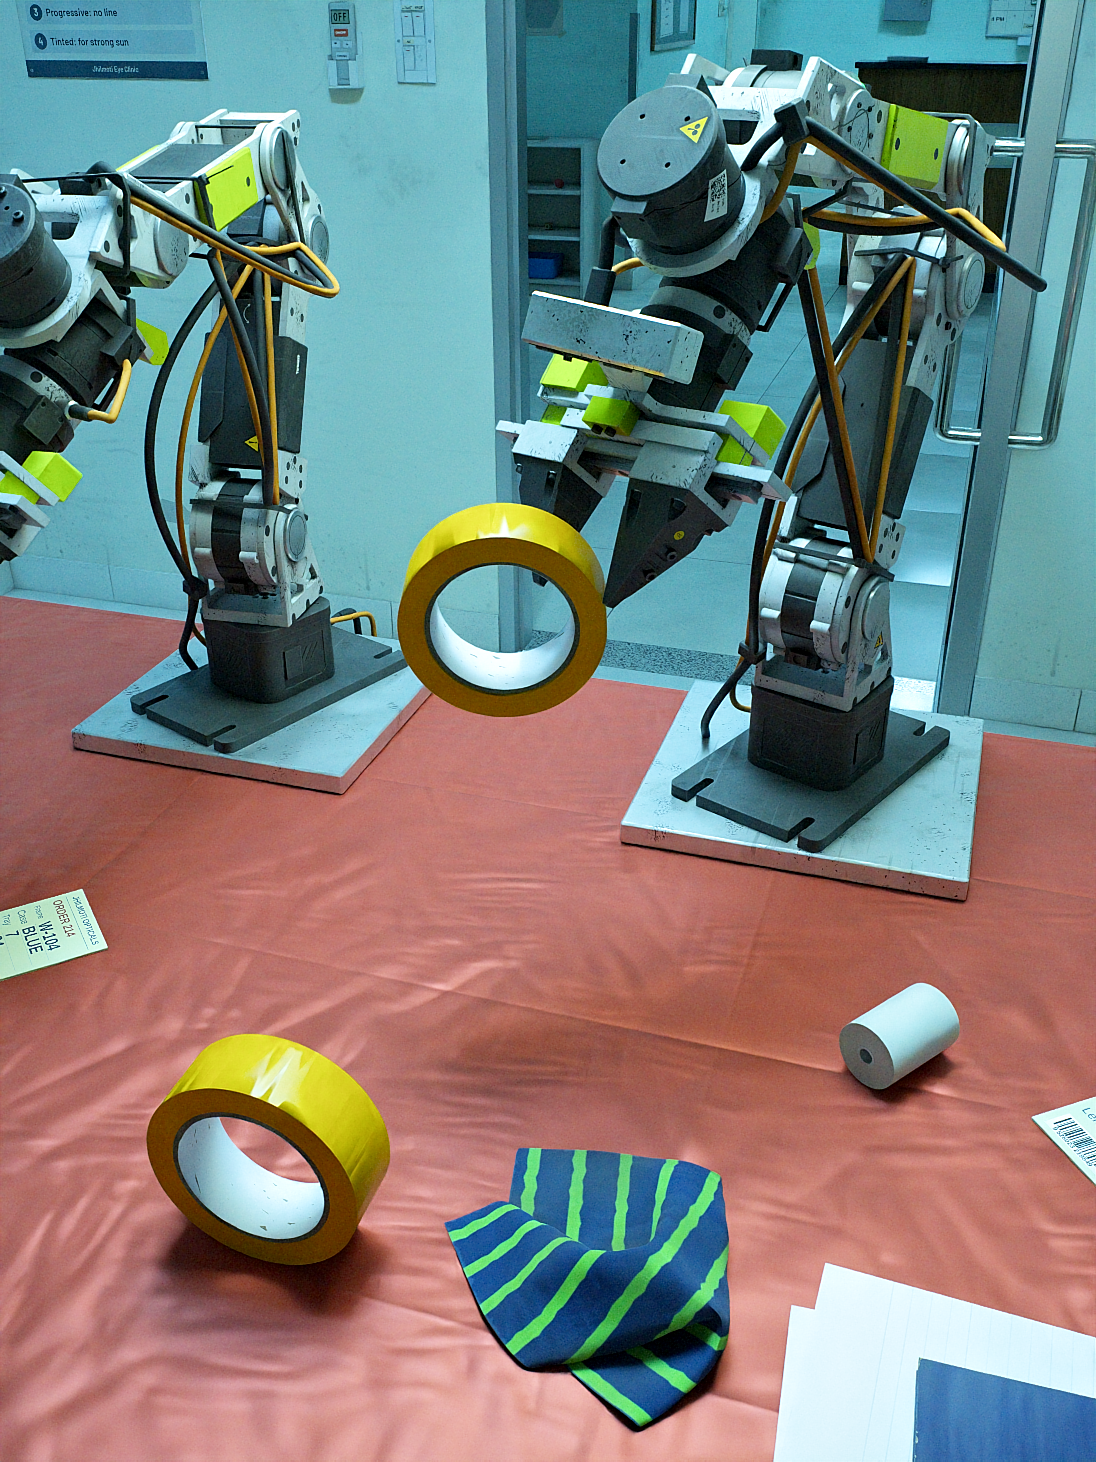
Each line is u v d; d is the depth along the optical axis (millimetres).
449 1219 694
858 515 892
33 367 794
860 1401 580
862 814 991
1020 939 894
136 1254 675
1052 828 1011
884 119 767
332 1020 828
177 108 2950
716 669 3242
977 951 883
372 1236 684
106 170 789
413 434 3135
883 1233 685
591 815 1030
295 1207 677
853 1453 559
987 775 1079
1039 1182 713
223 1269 667
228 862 977
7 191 742
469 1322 640
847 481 876
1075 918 914
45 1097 771
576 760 1103
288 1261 666
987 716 3010
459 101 2761
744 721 1122
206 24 2847
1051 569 2829
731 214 668
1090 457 2703
